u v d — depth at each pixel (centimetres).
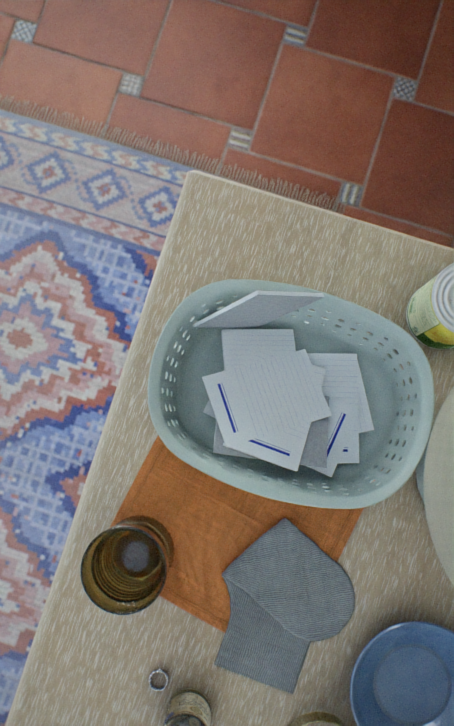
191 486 77.7
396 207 184.5
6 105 187.1
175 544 77.0
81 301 181.0
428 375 70.3
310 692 75.5
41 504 175.4
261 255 80.7
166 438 69.1
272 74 188.5
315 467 75.8
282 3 190.6
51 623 76.2
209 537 77.1
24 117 186.4
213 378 74.4
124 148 185.5
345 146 186.3
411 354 71.0
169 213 183.6
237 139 186.4
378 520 77.5
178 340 73.3
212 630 76.2
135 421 78.6
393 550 77.2
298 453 72.8
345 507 68.3
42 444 177.0
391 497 77.8
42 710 75.2
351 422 76.5
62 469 176.3
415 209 184.5
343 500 68.8
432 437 51.6
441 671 75.2
